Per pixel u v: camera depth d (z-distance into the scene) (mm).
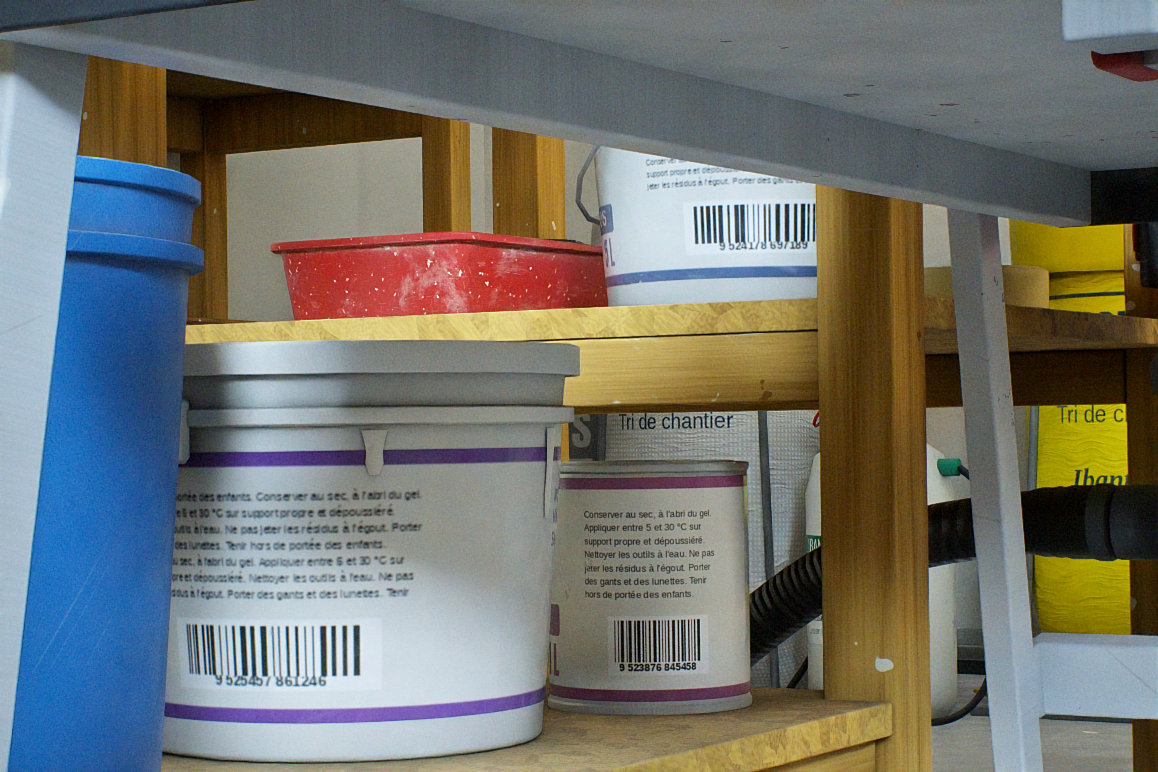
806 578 1699
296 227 3659
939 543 1647
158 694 954
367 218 3810
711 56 887
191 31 689
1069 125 1104
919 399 1383
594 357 1477
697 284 1524
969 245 1292
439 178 3173
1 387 656
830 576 1372
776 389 1415
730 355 1430
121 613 915
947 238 3669
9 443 658
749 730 1232
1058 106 1038
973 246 1291
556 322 1491
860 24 821
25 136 666
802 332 1408
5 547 656
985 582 1319
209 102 3369
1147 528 1573
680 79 927
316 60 737
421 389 1126
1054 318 1572
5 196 659
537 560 1184
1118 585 2924
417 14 782
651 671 1304
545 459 1186
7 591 657
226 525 1128
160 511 944
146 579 932
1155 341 1739
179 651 1149
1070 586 2959
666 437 3237
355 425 1118
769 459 3208
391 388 1121
